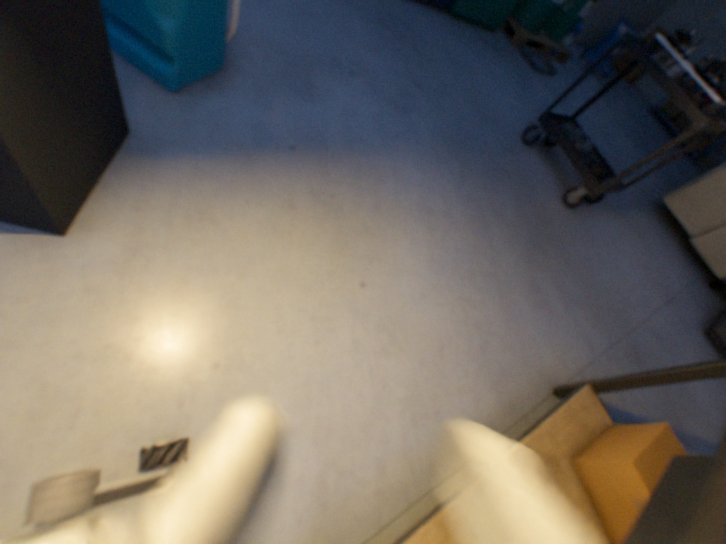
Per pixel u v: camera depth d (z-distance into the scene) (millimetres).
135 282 1008
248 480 62
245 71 1645
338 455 1046
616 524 1092
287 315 1177
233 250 1196
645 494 1007
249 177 1370
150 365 932
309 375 1117
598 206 2883
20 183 781
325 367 1154
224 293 1113
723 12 5263
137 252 1048
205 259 1135
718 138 5578
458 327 1517
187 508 52
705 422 2096
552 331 1814
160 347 962
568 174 2903
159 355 952
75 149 920
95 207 1052
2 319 836
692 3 5520
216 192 1270
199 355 997
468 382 1403
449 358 1414
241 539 63
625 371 1954
